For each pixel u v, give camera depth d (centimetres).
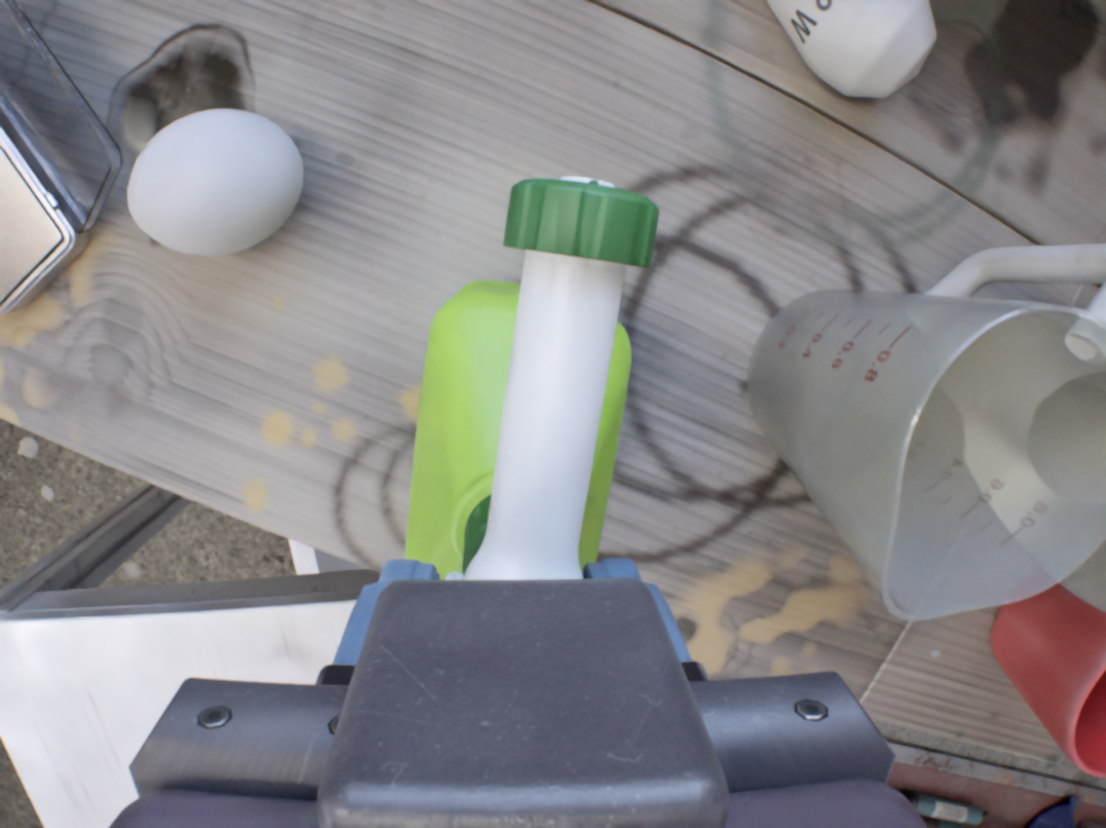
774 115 31.3
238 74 29.3
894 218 32.8
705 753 5.0
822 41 26.8
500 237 32.0
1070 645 31.9
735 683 9.1
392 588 7.5
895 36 25.1
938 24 30.4
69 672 43.4
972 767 162.3
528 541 12.7
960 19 30.4
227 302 31.9
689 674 10.2
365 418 33.8
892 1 24.7
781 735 8.0
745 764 7.6
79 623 42.5
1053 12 30.4
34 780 45.7
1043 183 32.7
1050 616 34.4
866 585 37.9
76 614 43.0
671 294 33.1
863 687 39.8
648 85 30.6
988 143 32.0
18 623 42.3
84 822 47.0
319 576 47.5
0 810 150.5
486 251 32.1
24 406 32.4
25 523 131.4
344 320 32.5
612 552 36.3
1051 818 166.8
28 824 152.0
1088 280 22.7
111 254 30.9
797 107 31.2
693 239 32.6
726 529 36.4
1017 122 31.8
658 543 36.3
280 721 8.1
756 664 38.7
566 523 12.8
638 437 34.8
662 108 30.9
